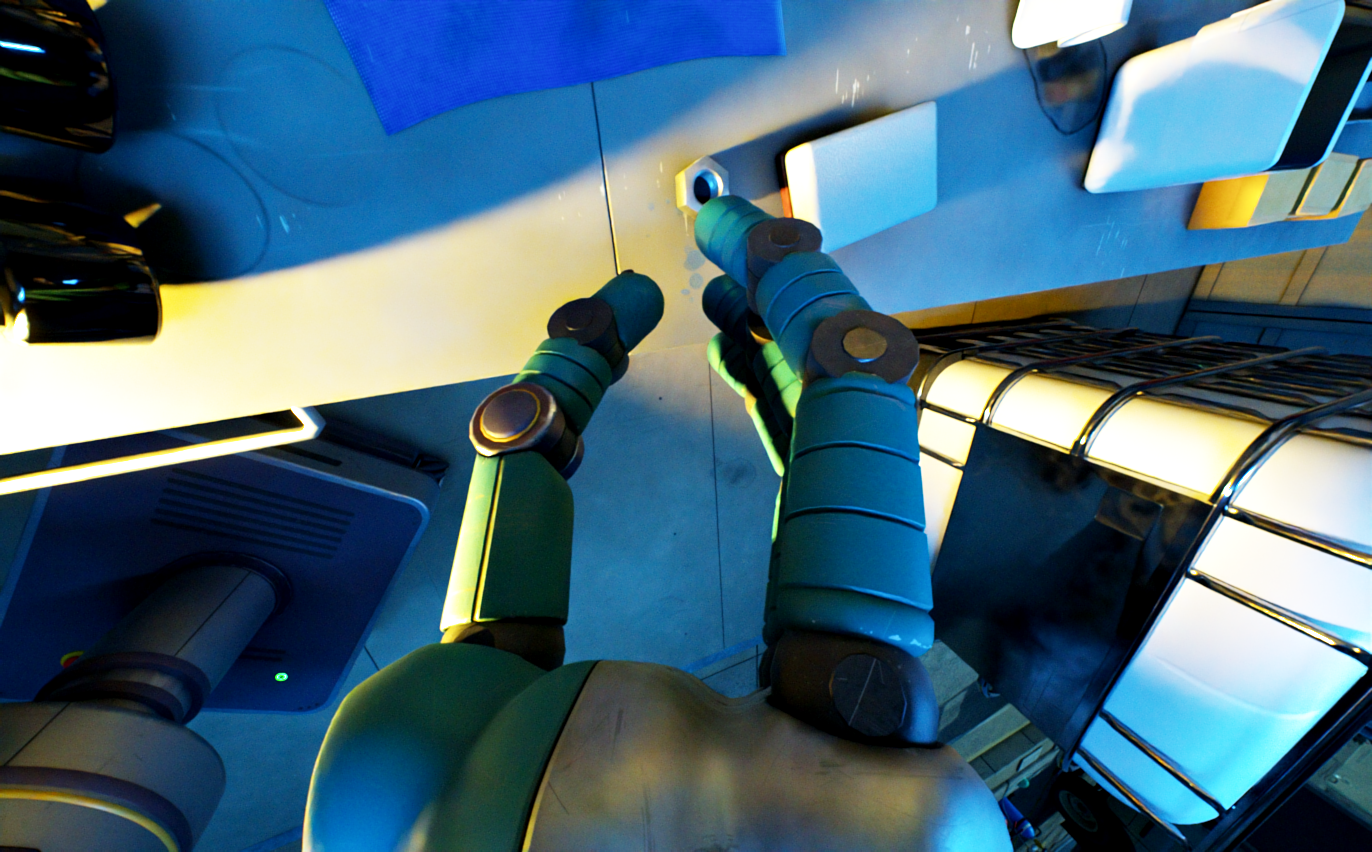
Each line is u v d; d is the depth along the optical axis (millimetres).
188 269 190
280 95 181
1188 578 761
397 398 1016
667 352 1232
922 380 1227
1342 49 262
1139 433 823
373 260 213
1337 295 1806
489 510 129
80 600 708
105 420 199
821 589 78
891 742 64
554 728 66
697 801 61
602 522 1372
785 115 262
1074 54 325
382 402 1007
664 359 1237
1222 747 783
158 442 669
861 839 53
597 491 1321
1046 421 962
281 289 204
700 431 1381
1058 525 931
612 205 245
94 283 149
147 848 436
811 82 260
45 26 127
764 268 134
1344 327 1801
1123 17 283
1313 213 470
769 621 117
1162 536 770
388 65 189
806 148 243
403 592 1208
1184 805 855
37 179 165
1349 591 625
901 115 256
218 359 205
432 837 66
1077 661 937
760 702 80
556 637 122
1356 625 636
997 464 1039
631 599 1547
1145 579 802
